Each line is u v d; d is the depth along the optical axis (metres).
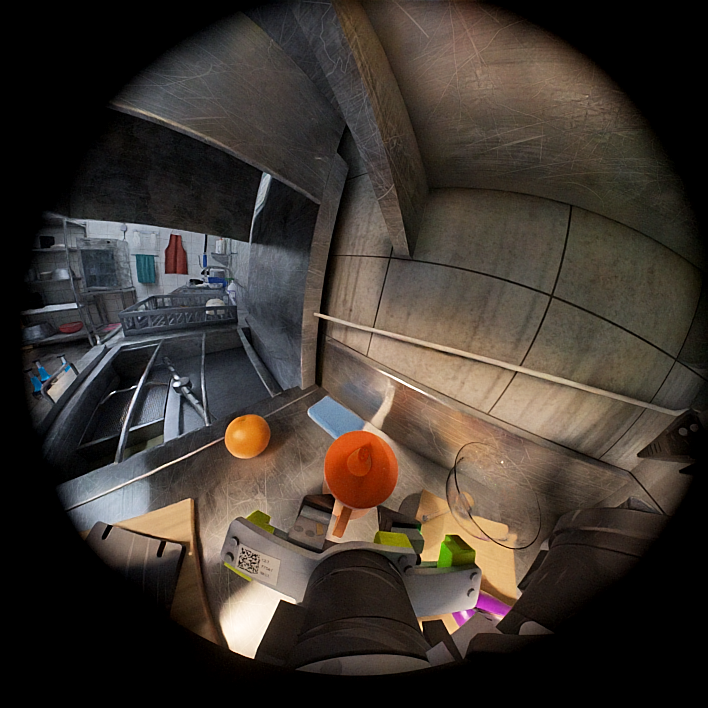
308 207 0.199
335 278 0.285
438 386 0.204
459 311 0.171
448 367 0.191
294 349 0.297
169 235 0.905
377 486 0.092
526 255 0.109
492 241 0.128
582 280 0.074
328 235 0.225
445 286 0.175
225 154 0.196
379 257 0.221
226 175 0.243
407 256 0.181
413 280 0.198
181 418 0.176
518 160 0.056
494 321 0.147
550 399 0.110
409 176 0.100
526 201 0.090
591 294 0.069
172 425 0.150
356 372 0.268
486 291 0.146
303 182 0.133
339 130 0.117
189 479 0.072
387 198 0.105
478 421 0.155
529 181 0.069
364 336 0.268
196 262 1.414
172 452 0.082
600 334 0.067
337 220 0.255
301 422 0.234
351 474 0.101
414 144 0.081
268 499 0.102
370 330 0.240
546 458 0.096
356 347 0.285
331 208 0.202
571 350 0.092
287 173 0.111
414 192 0.121
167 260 1.010
